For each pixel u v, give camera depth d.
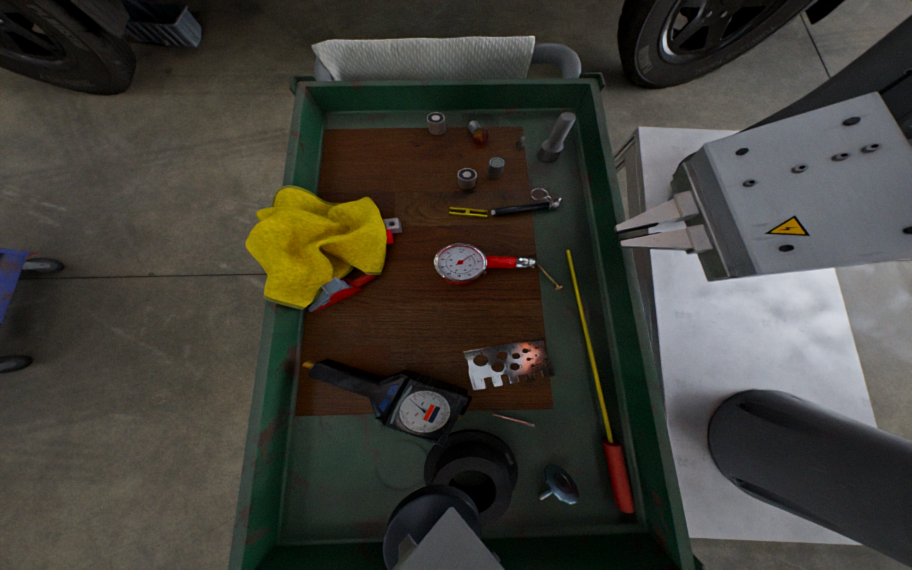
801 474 0.298
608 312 0.277
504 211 0.289
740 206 0.157
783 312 0.435
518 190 0.309
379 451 0.245
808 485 0.292
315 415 0.250
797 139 0.148
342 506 0.234
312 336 0.268
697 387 0.406
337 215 0.267
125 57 1.140
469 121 0.333
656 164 0.501
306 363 0.246
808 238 0.143
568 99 0.324
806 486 0.293
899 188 0.130
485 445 0.239
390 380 0.238
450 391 0.230
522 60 0.317
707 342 0.423
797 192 0.146
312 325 0.270
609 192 0.271
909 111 0.271
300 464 0.242
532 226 0.298
